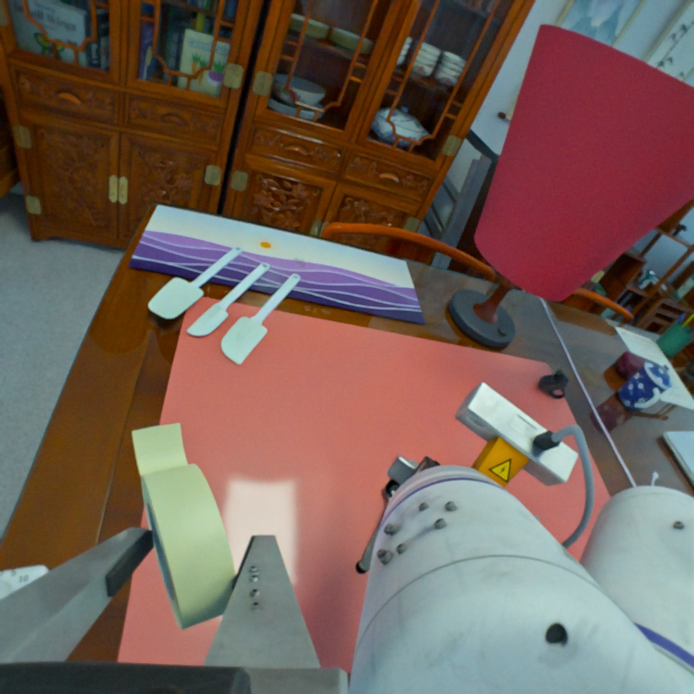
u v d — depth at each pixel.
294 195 1.733
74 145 1.438
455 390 0.738
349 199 1.767
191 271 0.715
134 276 0.667
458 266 2.207
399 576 0.136
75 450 0.441
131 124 1.412
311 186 1.713
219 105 1.414
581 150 0.532
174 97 1.372
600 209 0.569
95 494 0.418
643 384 0.869
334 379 0.658
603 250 0.630
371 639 0.113
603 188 0.544
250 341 0.641
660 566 0.209
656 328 2.936
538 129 0.577
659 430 0.914
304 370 0.650
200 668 0.051
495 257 0.742
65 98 1.287
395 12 1.236
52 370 1.331
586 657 0.088
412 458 0.603
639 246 2.581
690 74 1.753
